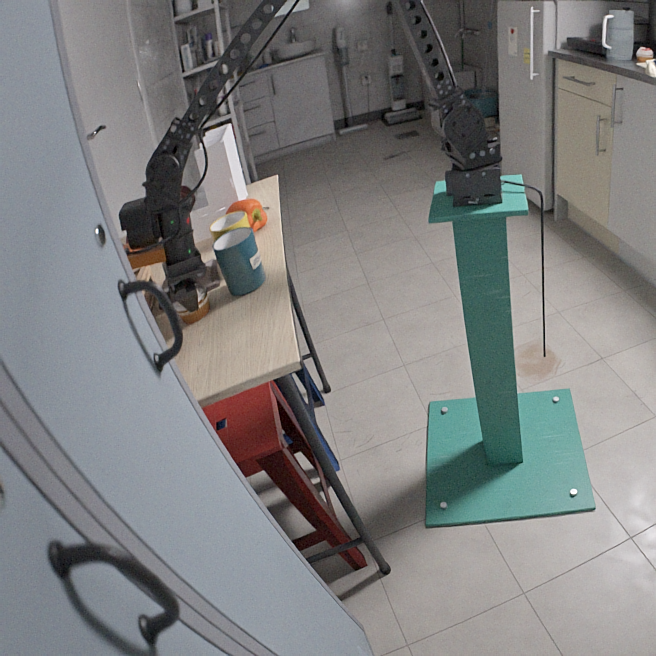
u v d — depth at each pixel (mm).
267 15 499
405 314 1888
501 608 1086
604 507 1303
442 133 785
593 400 1586
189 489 387
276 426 878
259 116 3167
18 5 124
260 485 1278
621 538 1236
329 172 3110
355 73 3735
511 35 2109
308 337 1414
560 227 2430
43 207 199
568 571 1165
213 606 334
